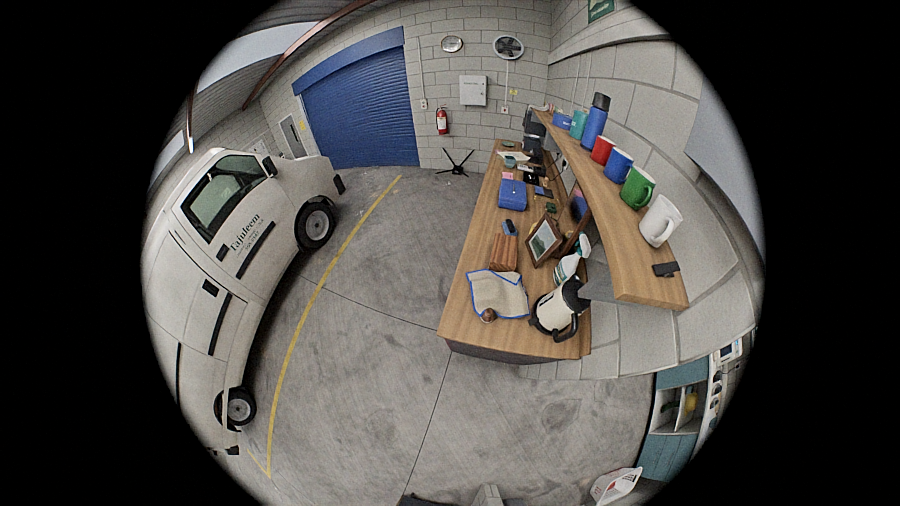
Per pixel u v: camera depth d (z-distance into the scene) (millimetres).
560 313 503
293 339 1376
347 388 1161
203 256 451
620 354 335
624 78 215
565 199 1027
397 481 633
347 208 2595
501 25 805
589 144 478
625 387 923
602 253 582
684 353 109
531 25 681
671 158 173
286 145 2958
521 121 1991
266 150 2634
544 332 603
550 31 666
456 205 2443
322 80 1687
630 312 351
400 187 2805
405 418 1046
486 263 818
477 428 989
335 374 1226
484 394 1163
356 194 2818
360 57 1329
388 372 1281
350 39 975
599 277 294
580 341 567
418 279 1803
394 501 452
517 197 970
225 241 695
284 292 1721
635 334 301
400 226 2254
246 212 886
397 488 575
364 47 1171
